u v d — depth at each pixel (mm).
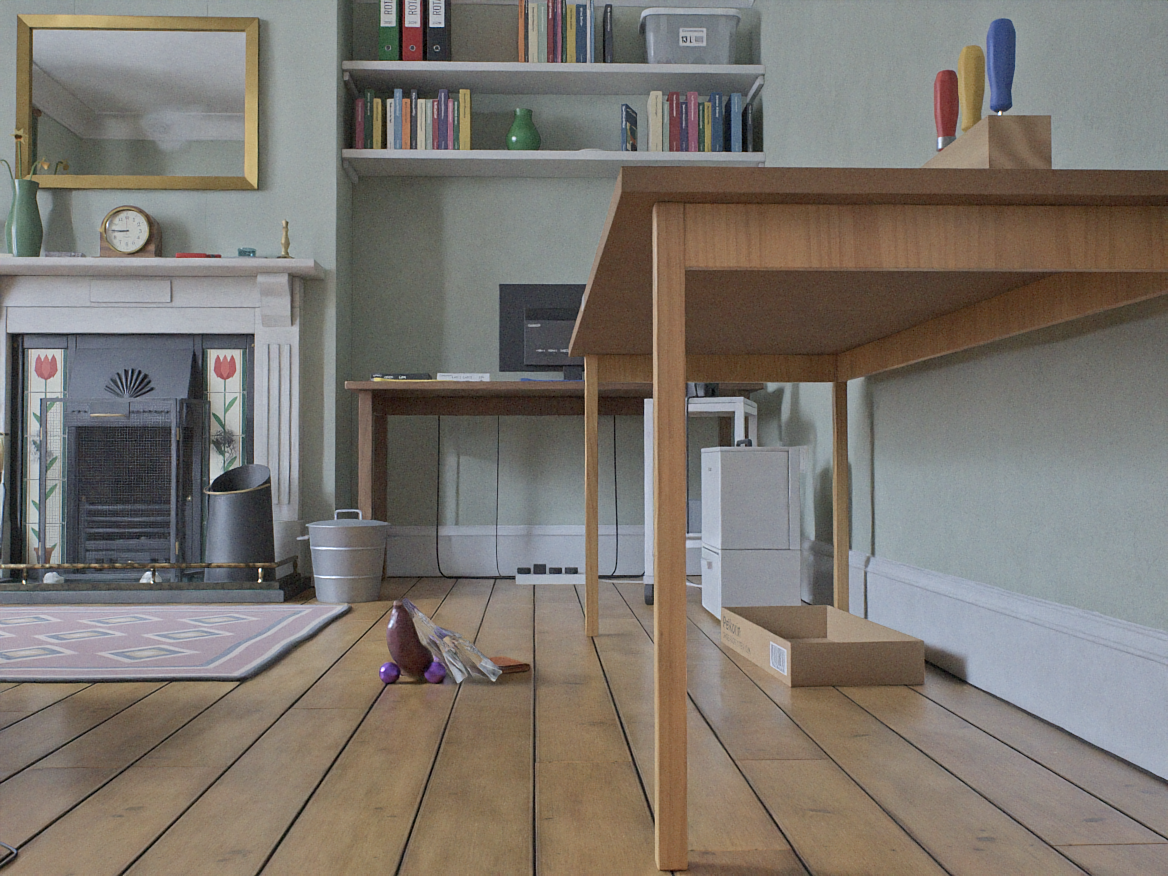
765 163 4289
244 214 4100
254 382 4053
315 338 4096
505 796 1481
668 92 4493
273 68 4120
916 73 2598
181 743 1769
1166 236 1253
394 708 2022
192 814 1407
